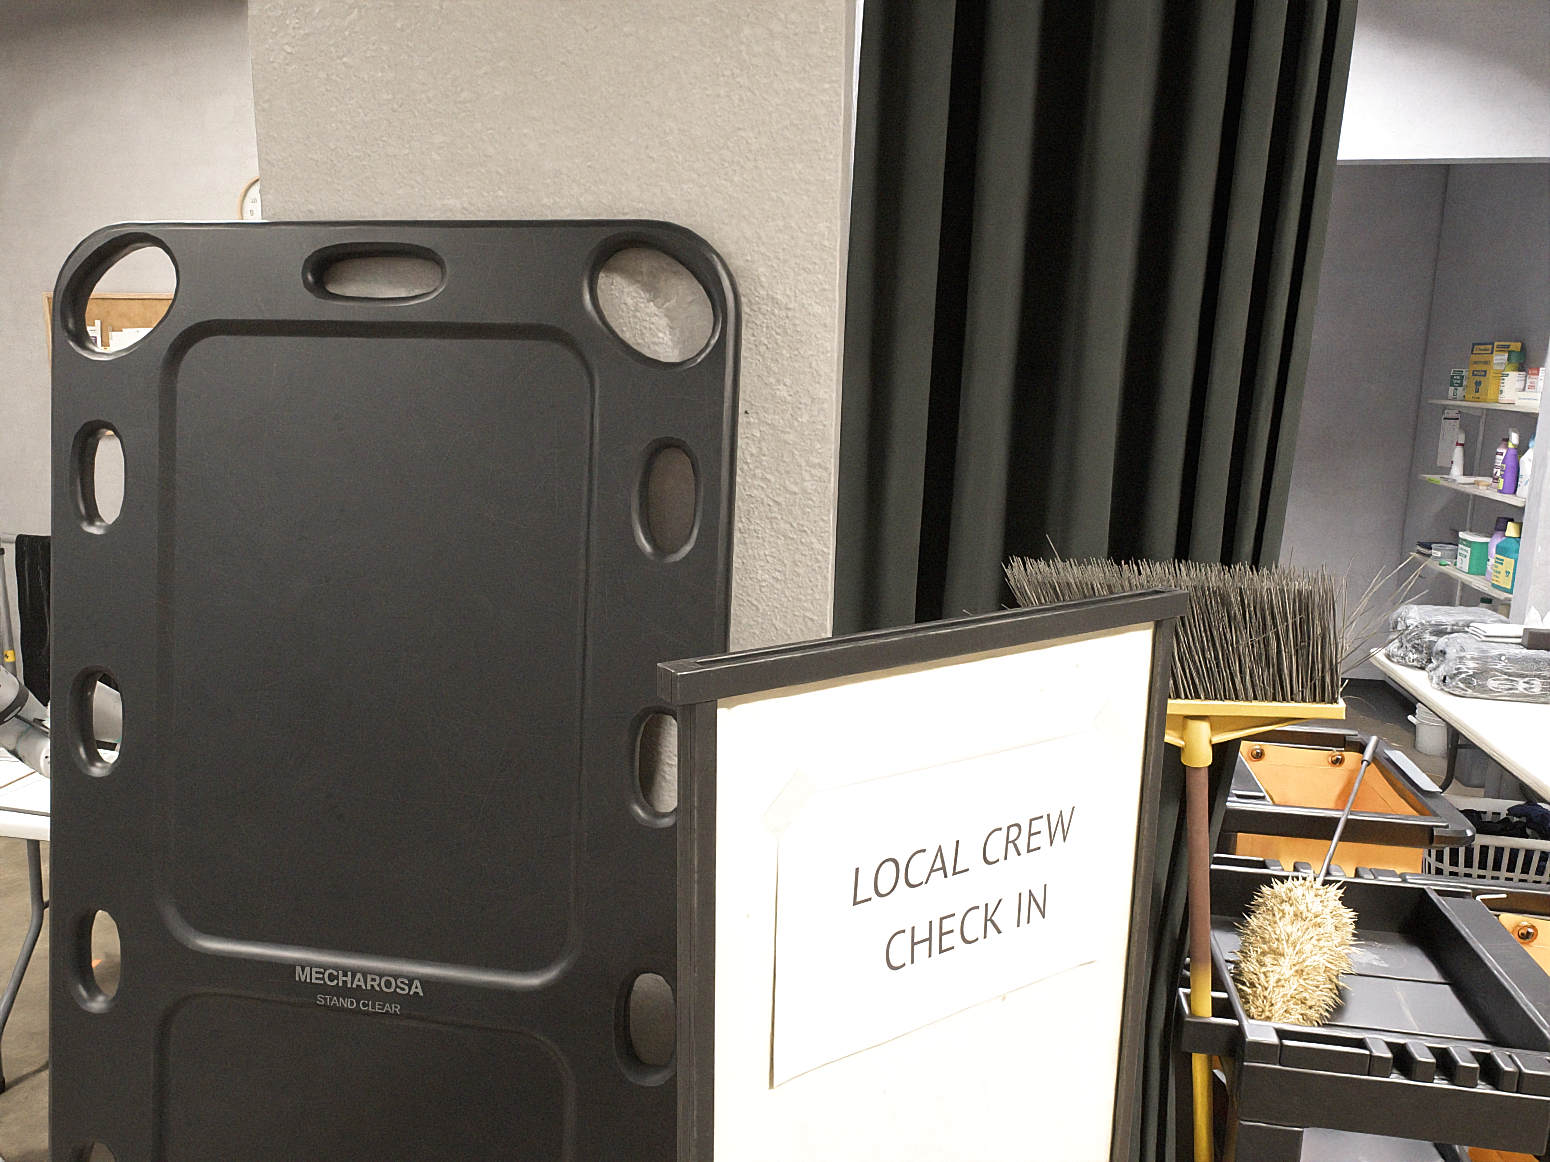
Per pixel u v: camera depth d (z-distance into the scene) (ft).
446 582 4.607
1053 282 4.667
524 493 4.529
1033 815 3.063
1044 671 3.001
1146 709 3.279
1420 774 7.092
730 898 2.535
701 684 2.349
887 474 4.634
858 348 4.701
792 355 4.478
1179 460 4.410
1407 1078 4.225
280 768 4.781
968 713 2.865
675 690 2.325
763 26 4.267
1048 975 3.212
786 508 4.598
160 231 4.720
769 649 2.516
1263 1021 4.414
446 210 4.619
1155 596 3.157
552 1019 4.590
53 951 4.987
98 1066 4.977
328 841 4.759
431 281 4.687
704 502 4.372
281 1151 4.872
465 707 4.620
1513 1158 5.265
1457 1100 4.187
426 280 4.690
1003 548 4.816
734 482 4.398
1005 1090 3.210
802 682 2.498
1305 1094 4.287
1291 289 4.320
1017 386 4.726
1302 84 4.133
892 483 4.626
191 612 4.817
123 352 4.784
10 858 12.965
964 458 4.614
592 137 4.459
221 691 4.811
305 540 4.708
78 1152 5.035
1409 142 12.808
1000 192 4.442
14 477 16.634
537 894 4.606
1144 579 3.922
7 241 15.935
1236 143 4.465
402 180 4.629
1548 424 13.194
